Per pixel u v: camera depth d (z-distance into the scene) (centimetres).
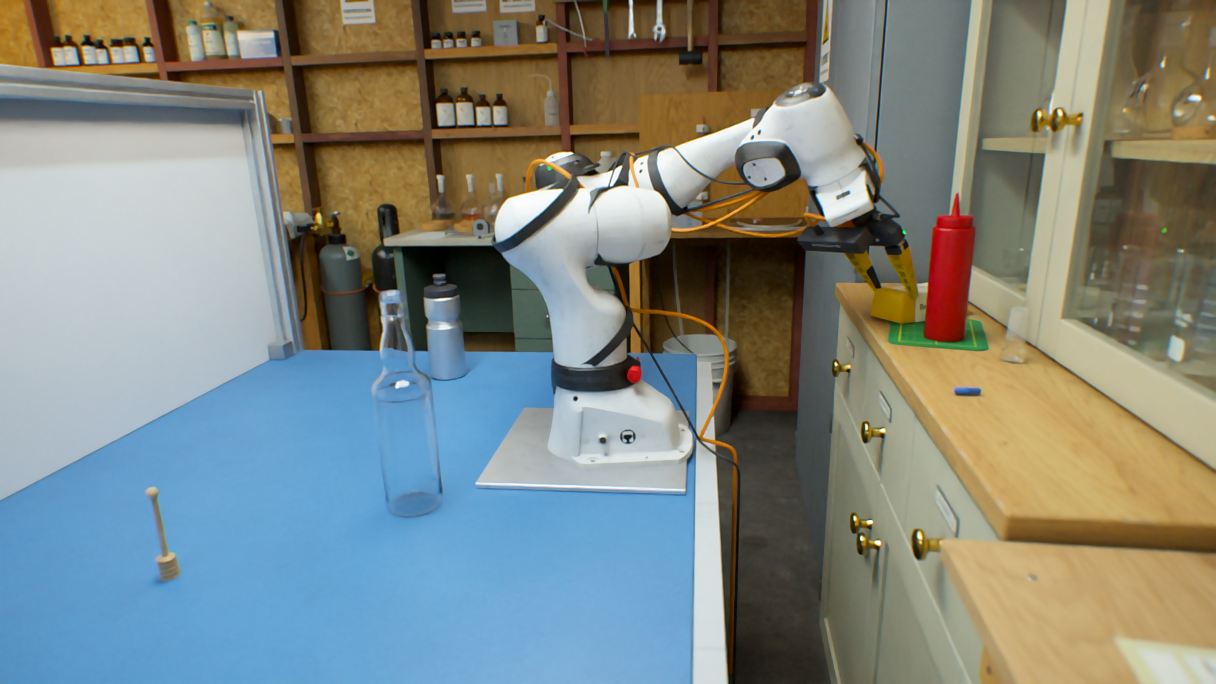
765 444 287.7
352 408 131.8
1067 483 62.2
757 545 217.4
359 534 89.2
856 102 150.4
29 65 339.8
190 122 137.3
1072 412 77.4
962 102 131.3
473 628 71.4
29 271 104.5
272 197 157.1
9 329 101.6
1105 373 81.0
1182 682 42.3
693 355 157.7
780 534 223.0
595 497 96.7
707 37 283.2
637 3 291.8
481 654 67.8
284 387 144.4
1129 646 45.4
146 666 67.4
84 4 327.3
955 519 72.5
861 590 119.8
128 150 122.5
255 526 91.8
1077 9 88.9
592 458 104.7
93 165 115.4
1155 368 72.6
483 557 83.5
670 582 77.9
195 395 139.3
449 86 312.7
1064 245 91.2
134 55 322.8
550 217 95.0
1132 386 75.6
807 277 231.2
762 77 292.4
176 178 133.7
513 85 308.4
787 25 285.6
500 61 306.4
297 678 65.4
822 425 191.8
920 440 86.3
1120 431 72.3
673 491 96.6
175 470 108.5
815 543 201.4
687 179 123.1
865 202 99.3
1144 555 55.0
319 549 86.1
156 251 129.0
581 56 300.8
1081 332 86.5
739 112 287.9
